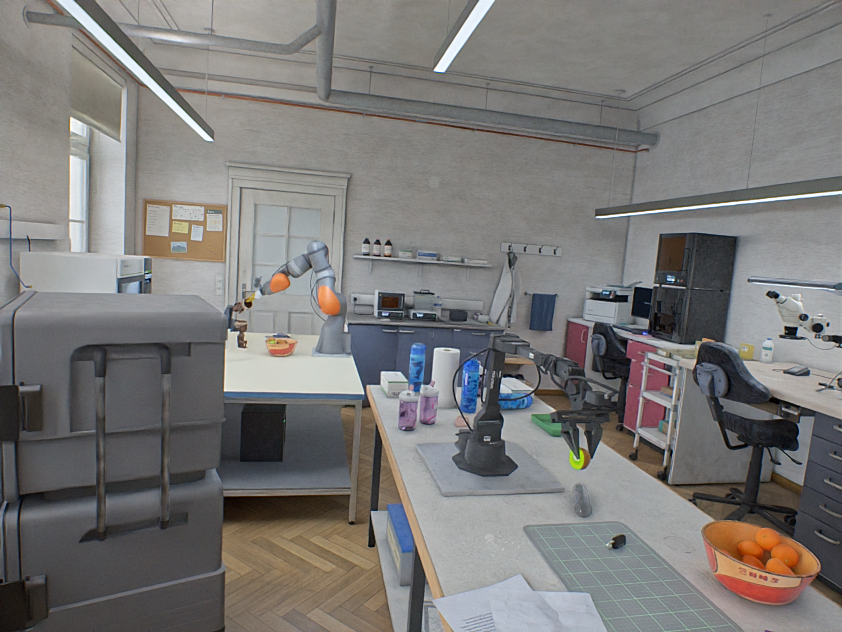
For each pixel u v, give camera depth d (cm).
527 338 607.7
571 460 127.9
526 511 144.9
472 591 107.8
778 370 352.4
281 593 230.7
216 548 178.5
